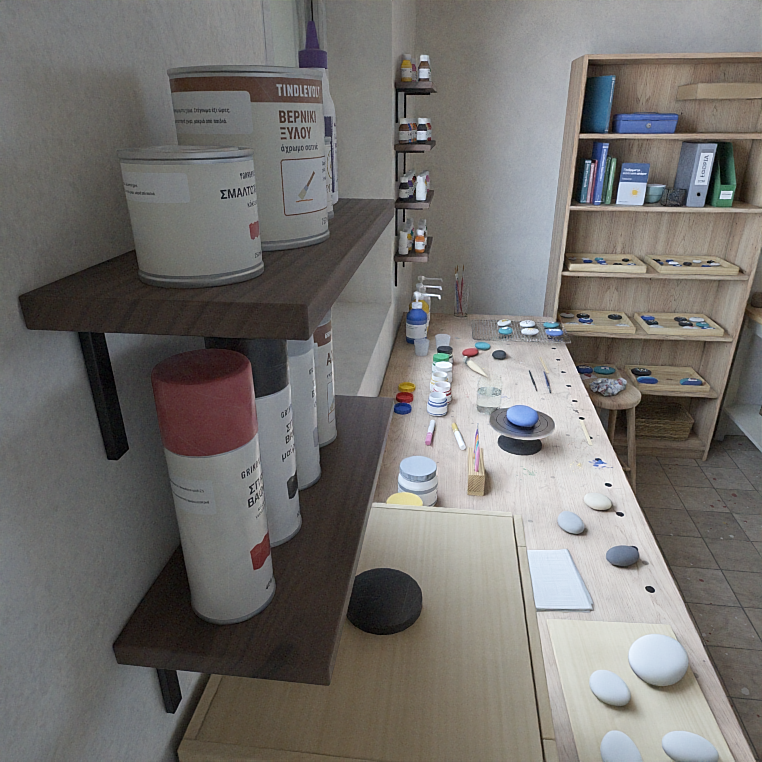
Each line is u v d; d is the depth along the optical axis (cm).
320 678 40.9
